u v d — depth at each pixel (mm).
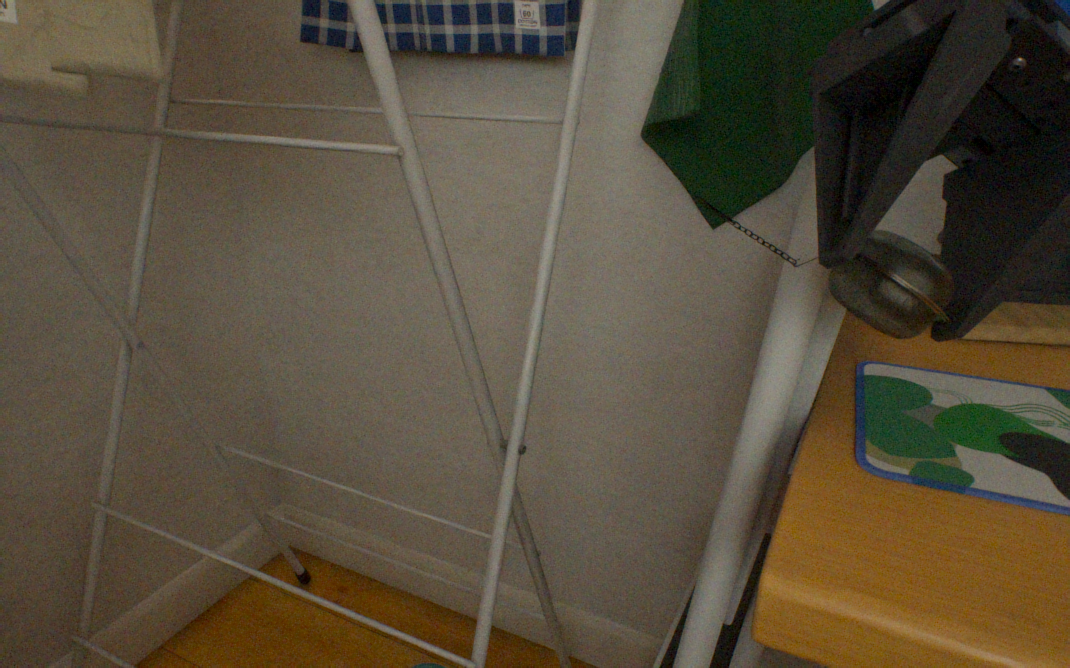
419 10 886
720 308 888
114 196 1015
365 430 1252
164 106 948
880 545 309
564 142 700
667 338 934
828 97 292
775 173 776
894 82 275
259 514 1206
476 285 1042
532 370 711
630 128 863
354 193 1087
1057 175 284
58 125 661
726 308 884
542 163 931
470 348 635
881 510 333
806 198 367
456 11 864
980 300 289
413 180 523
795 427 430
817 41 677
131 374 1086
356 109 827
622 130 869
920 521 326
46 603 1029
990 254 294
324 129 1073
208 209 1159
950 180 331
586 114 882
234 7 1072
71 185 960
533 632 1215
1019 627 266
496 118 751
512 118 743
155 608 1185
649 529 1048
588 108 878
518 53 843
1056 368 485
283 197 1156
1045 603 278
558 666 1174
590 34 698
